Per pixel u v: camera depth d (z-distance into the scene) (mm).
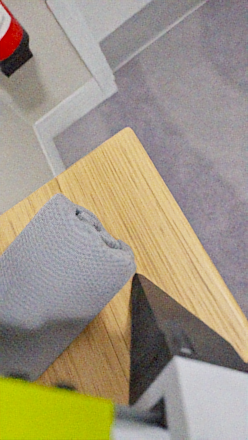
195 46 1063
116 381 144
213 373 77
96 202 171
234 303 132
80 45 915
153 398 82
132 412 75
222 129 957
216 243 890
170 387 75
